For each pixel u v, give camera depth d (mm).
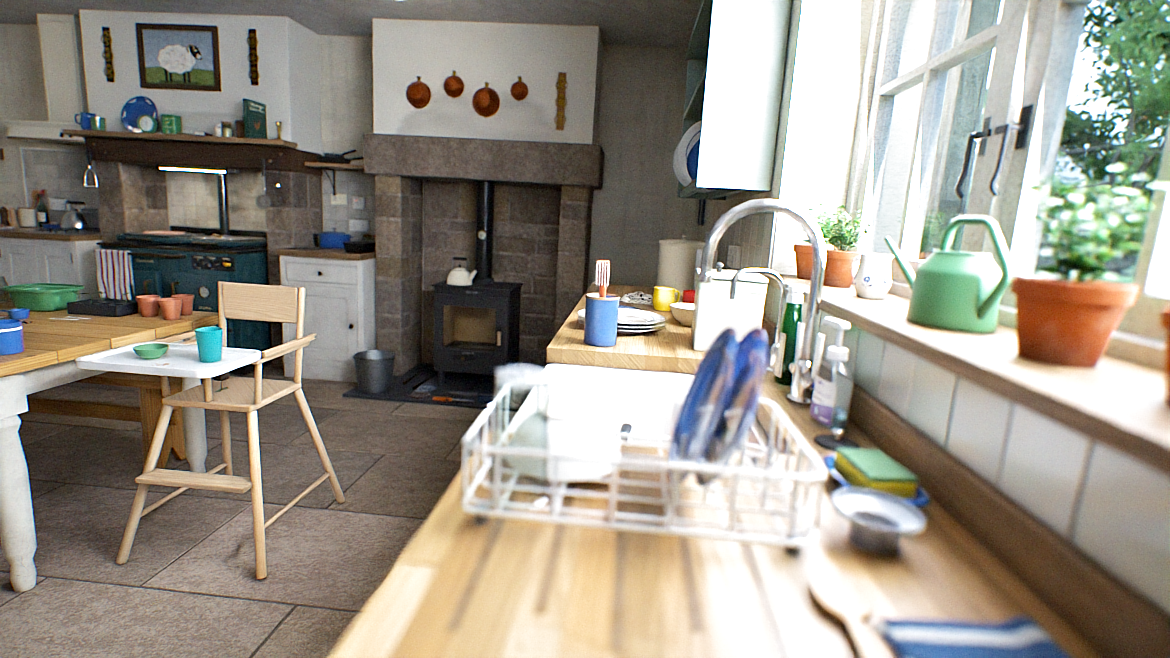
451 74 3758
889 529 571
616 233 4262
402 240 4006
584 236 3873
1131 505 466
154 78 3941
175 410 2590
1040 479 568
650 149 4138
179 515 2232
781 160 1735
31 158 4544
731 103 1790
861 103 1649
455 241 4346
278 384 2147
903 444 819
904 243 1369
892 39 1537
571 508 656
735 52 1763
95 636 1603
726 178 1830
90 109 4030
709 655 444
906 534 571
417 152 3836
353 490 2506
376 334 4120
